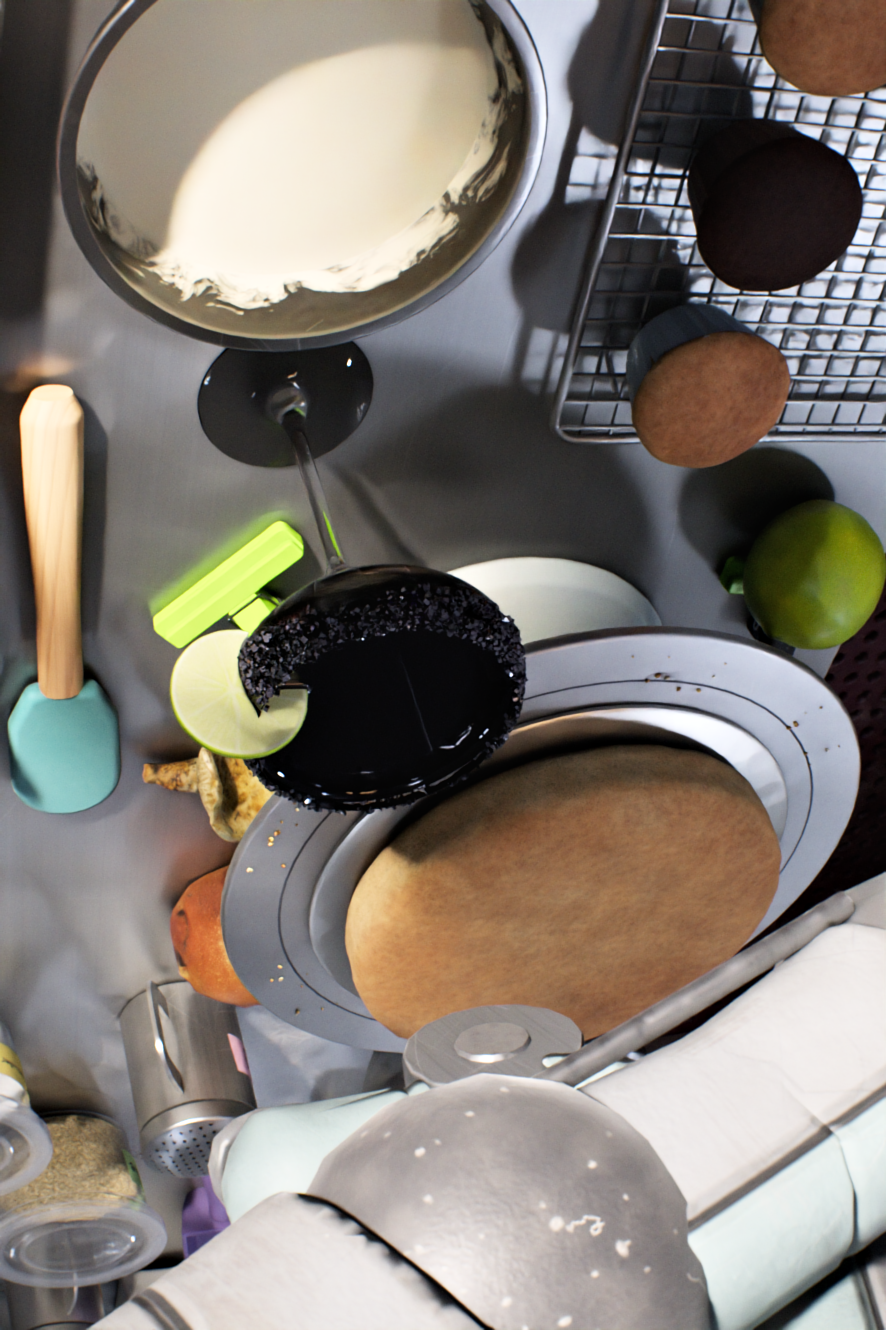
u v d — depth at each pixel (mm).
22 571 687
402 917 679
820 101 615
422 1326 82
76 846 828
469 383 678
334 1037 807
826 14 513
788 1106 100
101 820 818
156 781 790
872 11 515
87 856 836
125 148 521
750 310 687
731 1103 99
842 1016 104
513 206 540
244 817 782
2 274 580
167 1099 889
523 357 675
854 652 2378
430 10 513
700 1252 92
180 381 638
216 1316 83
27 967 893
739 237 576
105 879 854
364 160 550
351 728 551
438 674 543
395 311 560
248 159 537
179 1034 914
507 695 558
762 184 563
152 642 738
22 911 856
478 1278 85
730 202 567
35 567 673
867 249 677
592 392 674
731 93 603
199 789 770
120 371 627
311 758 557
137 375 630
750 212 569
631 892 705
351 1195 92
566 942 722
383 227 572
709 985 109
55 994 919
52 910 861
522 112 528
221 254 562
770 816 757
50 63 523
